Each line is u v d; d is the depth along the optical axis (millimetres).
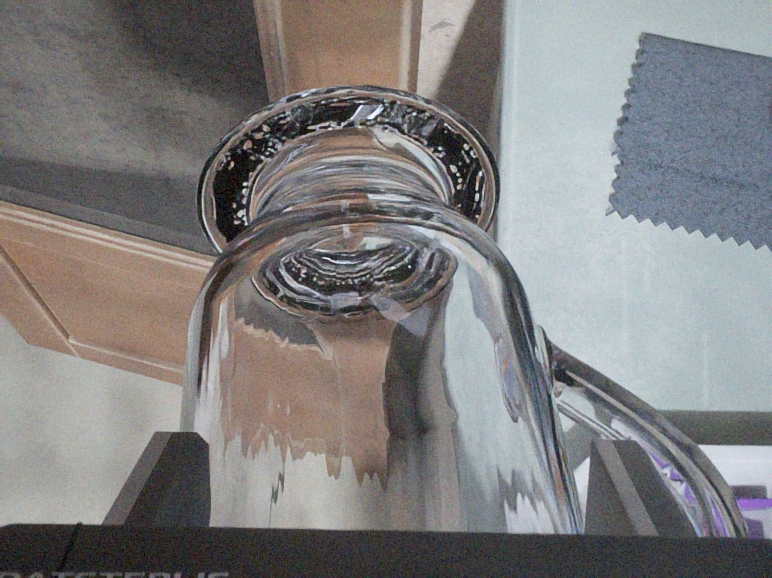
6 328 1486
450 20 837
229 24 653
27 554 139
